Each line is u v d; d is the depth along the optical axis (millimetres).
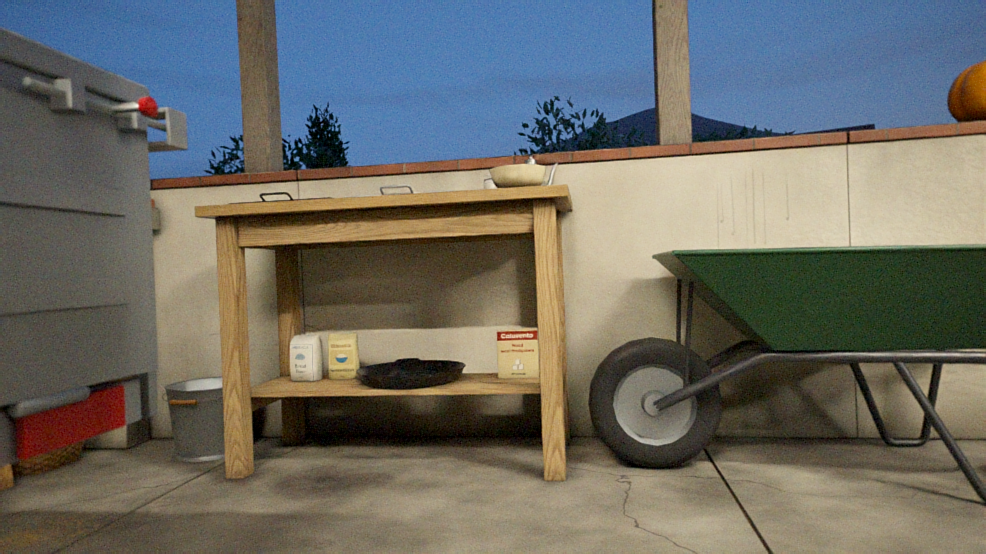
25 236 613
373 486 1816
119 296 718
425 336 2341
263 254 2433
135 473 2053
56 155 651
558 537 1422
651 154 2197
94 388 709
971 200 2060
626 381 1884
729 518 1495
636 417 1881
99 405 699
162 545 1478
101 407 702
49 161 643
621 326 2232
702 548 1343
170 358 2499
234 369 1939
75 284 659
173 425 2174
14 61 605
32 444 617
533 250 2276
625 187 2223
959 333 1585
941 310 1562
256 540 1478
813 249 1546
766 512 1523
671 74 2238
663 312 2210
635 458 1858
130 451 2328
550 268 1789
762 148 2144
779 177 2146
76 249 671
